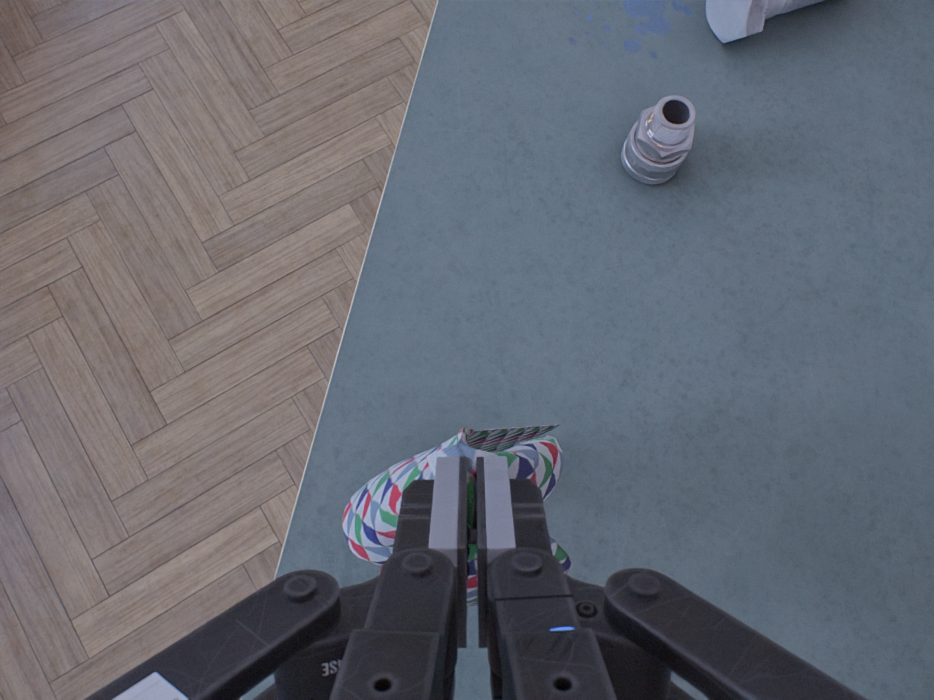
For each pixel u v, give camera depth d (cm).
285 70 127.4
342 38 129.8
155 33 127.7
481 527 13.3
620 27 43.0
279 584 11.6
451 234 38.8
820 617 34.8
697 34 43.3
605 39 42.7
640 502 35.7
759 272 39.4
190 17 129.2
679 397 37.2
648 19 43.3
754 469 36.5
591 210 39.7
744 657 10.1
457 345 37.2
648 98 41.8
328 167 122.9
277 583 11.7
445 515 13.7
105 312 113.9
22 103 122.5
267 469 109.2
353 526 24.1
